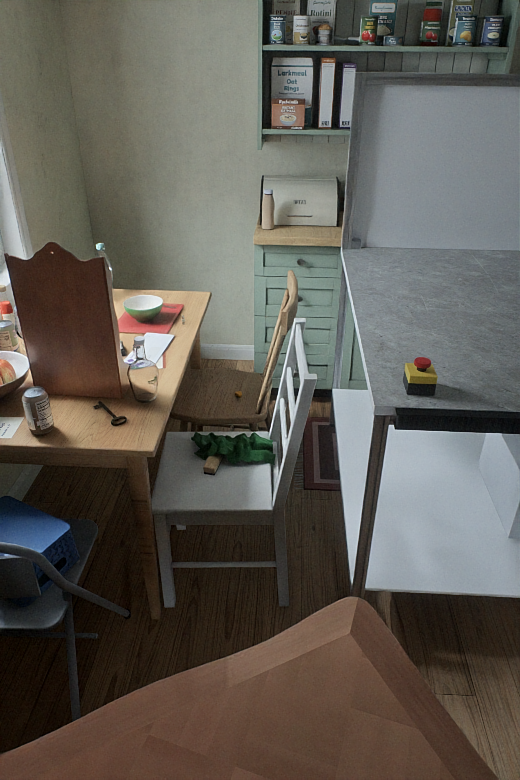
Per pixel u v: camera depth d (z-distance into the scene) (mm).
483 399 1417
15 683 1747
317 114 2762
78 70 2814
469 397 1425
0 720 1651
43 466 2648
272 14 2431
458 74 2113
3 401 1707
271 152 2957
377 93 2194
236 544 2242
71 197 2911
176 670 1788
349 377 3026
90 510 2400
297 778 828
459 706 1697
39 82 2506
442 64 2706
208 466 1885
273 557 2187
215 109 2869
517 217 2399
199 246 3230
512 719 1665
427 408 1386
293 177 2877
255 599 2020
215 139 2940
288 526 2329
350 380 3032
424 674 1783
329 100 2620
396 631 1914
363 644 1015
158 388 1779
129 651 1842
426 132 2254
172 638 1884
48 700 1703
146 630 1909
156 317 2230
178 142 2957
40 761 845
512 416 1358
